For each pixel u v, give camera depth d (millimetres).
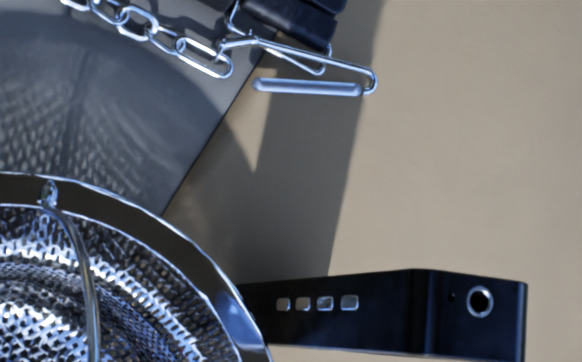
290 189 232
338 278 169
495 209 258
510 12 271
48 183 175
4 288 195
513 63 269
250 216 227
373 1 251
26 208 175
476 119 260
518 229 261
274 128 233
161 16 225
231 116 228
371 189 242
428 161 251
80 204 178
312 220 234
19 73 209
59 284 191
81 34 216
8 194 173
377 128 246
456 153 256
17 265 176
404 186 247
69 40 215
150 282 182
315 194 235
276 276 227
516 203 262
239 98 230
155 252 183
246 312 188
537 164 267
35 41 211
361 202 240
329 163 238
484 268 254
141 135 219
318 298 175
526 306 152
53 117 211
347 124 242
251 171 229
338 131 241
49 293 197
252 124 231
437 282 145
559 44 277
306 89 231
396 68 251
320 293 175
